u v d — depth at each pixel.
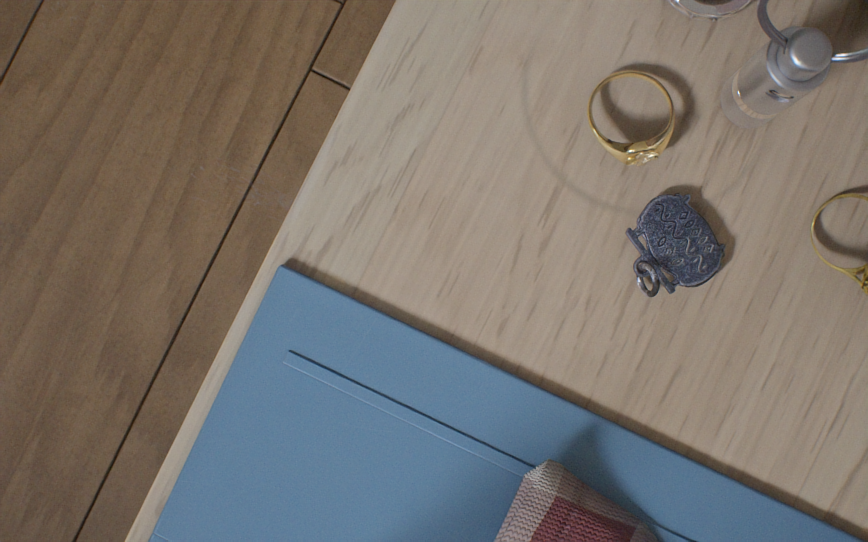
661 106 0.433
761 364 0.430
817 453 0.429
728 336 0.430
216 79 1.338
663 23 0.434
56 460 1.324
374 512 0.425
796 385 0.430
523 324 0.430
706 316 0.431
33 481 1.323
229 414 0.426
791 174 0.432
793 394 0.430
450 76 0.433
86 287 1.330
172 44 1.339
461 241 0.431
